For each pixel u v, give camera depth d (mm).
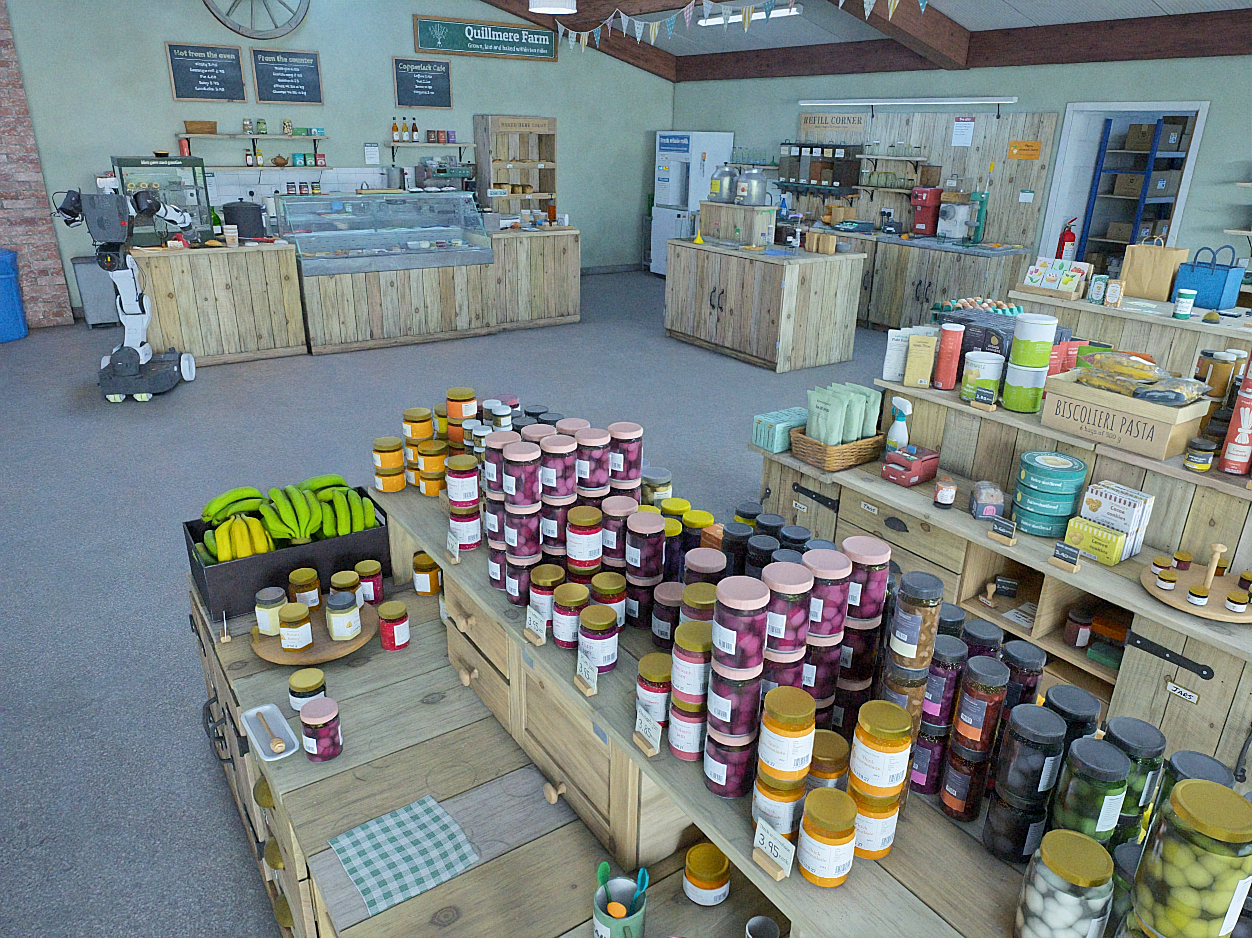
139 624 3329
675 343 7895
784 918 1408
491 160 9782
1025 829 1122
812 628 1246
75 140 7927
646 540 1593
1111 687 2687
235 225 6974
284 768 1709
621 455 1754
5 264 7245
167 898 2163
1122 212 8725
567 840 1552
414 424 2235
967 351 3345
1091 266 5175
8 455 4946
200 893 2179
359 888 1444
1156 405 2591
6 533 4026
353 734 1808
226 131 8584
